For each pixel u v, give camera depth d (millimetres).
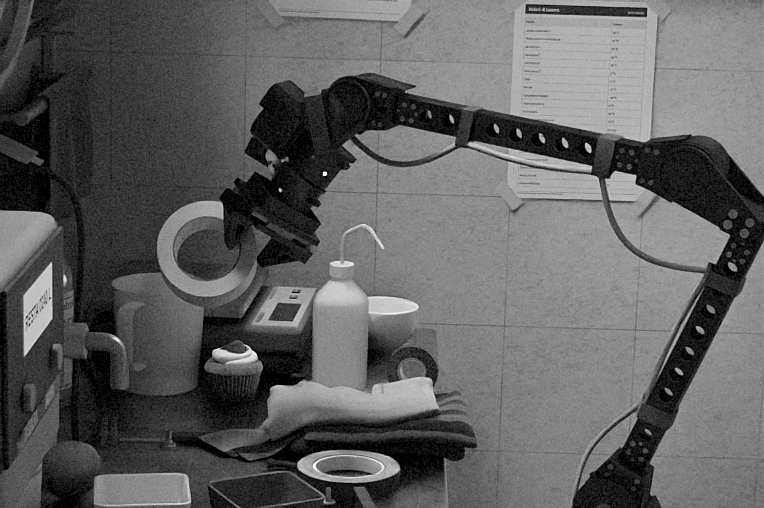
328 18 2852
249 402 2518
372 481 2168
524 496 3010
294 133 2245
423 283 2937
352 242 2924
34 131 2537
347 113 2194
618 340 2954
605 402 2976
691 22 2848
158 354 2514
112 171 2904
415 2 2845
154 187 2909
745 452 2991
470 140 2195
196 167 2902
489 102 2876
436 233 2920
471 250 2926
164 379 2525
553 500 3011
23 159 2159
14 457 1216
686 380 2137
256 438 2339
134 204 2915
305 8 2847
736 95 2871
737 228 2056
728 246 2090
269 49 2862
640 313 2944
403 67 2866
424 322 2951
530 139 2148
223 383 2499
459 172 2900
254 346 2630
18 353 1219
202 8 2850
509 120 2153
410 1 2843
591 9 2844
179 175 2905
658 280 2933
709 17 2846
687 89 2870
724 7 2843
